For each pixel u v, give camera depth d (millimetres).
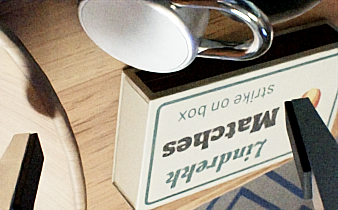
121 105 332
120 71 321
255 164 376
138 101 316
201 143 341
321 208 163
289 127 194
